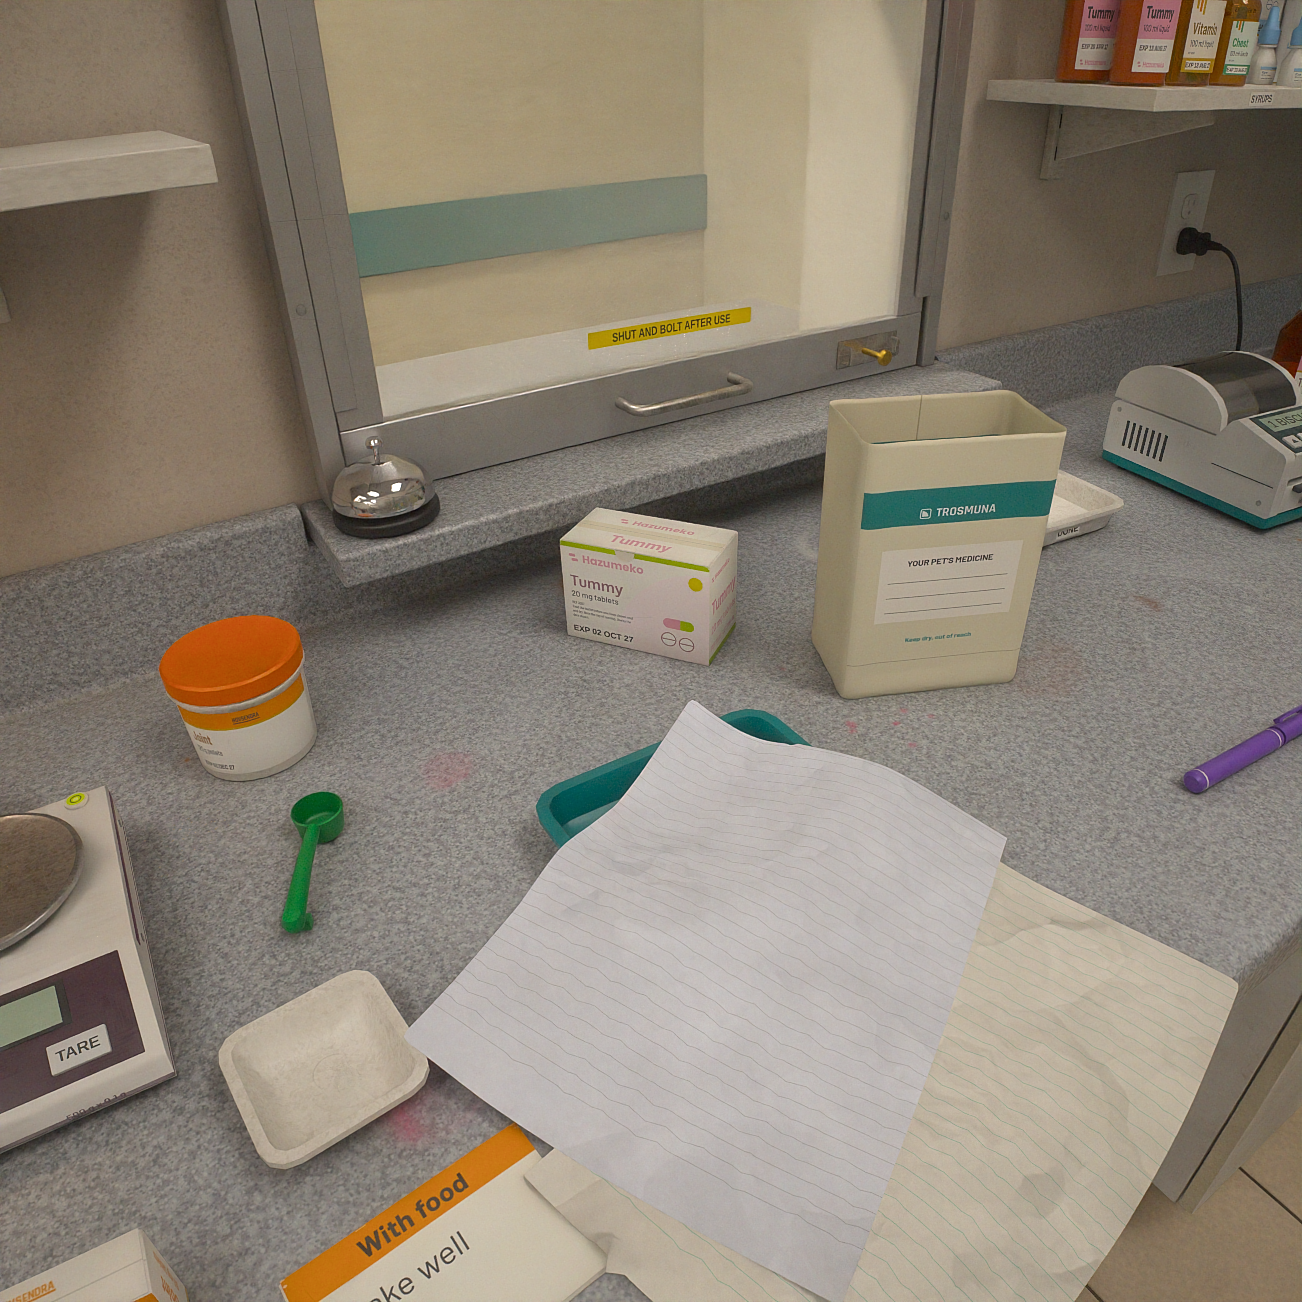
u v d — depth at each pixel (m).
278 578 0.739
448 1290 0.352
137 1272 0.311
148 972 0.455
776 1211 0.375
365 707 0.676
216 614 0.725
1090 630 0.737
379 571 0.681
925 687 0.672
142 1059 0.415
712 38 2.269
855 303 1.019
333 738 0.646
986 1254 0.371
